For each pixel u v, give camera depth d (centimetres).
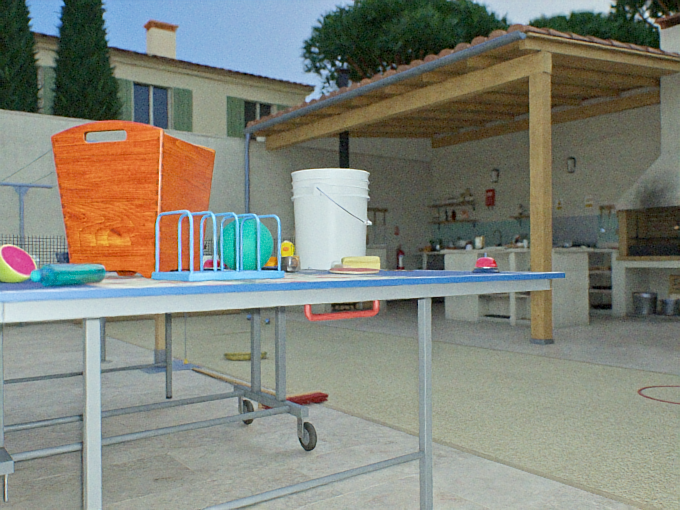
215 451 261.6
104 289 104.8
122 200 154.4
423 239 1181.0
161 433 229.6
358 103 758.7
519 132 1033.5
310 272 210.3
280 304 128.8
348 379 414.2
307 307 138.1
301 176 229.7
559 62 676.4
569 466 239.6
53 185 792.2
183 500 208.8
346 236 227.3
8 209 761.5
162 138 150.6
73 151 156.1
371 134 1090.5
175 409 335.2
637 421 303.9
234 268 199.9
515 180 1040.4
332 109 811.5
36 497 212.4
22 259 136.4
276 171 988.8
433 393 369.7
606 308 854.9
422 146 1181.0
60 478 230.7
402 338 621.6
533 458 249.4
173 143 155.9
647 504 202.5
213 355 521.2
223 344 587.7
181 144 159.9
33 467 243.2
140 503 206.5
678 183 776.8
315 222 227.0
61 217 797.7
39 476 233.0
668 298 841.1
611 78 757.7
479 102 889.0
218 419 243.7
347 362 481.4
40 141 783.4
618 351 526.9
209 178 177.7
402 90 718.9
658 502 204.0
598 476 228.5
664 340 593.0
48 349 563.6
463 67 658.9
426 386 192.0
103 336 489.3
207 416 319.8
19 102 992.0
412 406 337.9
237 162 947.8
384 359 494.3
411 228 1162.7
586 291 727.7
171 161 155.7
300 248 232.4
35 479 230.0
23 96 1010.5
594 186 926.5
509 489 216.5
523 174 1027.6
